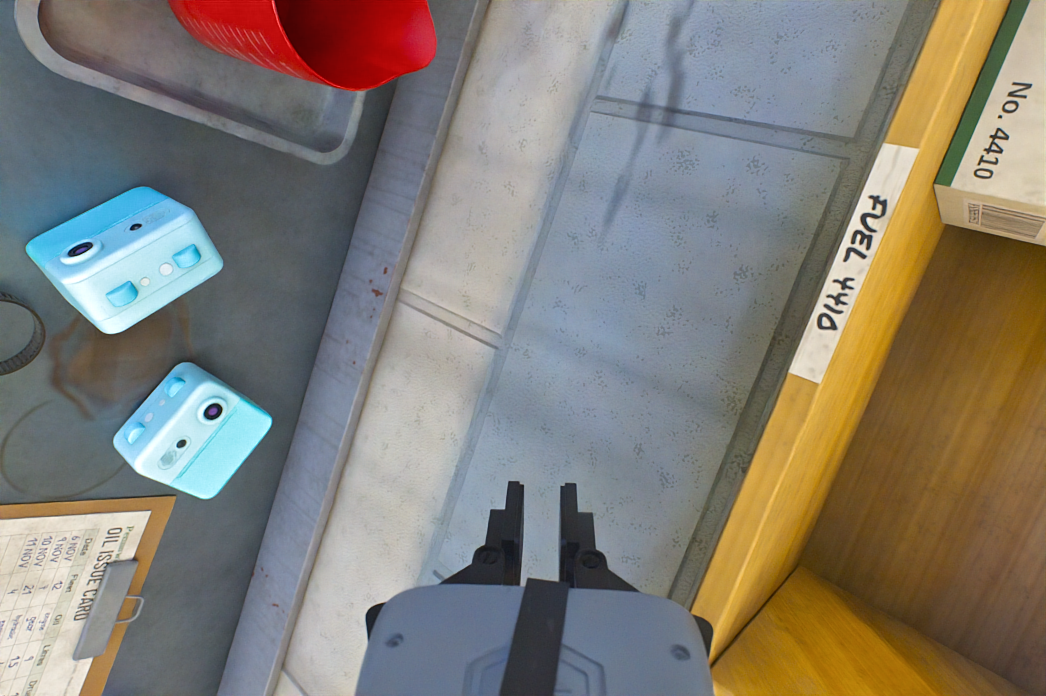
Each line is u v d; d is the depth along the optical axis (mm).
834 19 429
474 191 602
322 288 667
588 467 513
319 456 677
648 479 483
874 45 414
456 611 190
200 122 483
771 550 284
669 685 169
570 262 535
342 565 673
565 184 548
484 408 582
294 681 708
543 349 545
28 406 492
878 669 306
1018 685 343
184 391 545
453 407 599
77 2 424
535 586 198
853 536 393
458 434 594
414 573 614
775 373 438
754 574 269
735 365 451
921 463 375
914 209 254
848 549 394
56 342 491
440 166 629
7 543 512
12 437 491
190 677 717
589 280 524
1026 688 341
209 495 586
